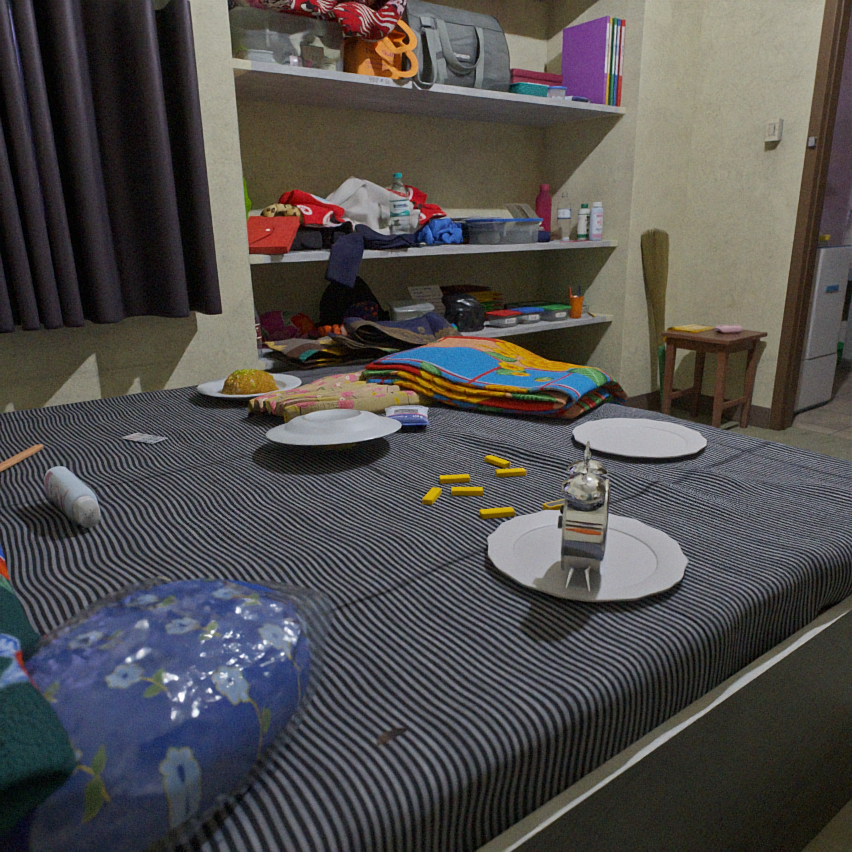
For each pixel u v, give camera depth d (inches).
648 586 33.27
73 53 63.13
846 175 178.14
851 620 37.58
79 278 71.92
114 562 37.50
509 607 32.47
